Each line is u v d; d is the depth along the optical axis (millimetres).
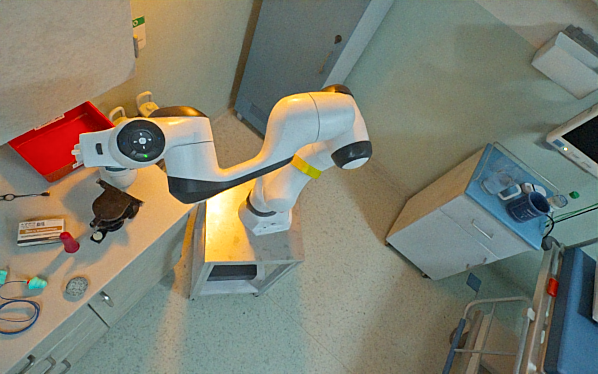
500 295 2590
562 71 1514
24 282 942
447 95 2049
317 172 1023
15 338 894
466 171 1971
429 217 2013
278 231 1407
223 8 1637
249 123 2564
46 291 956
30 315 923
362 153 825
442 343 2260
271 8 1747
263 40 1904
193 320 1848
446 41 1874
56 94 739
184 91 1861
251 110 2350
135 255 1064
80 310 1073
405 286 2362
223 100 2368
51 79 704
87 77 774
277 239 1392
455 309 2409
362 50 2112
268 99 2174
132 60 850
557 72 1525
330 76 1844
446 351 2244
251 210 1283
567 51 1569
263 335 1926
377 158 2663
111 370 1650
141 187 1165
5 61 609
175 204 1176
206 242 1294
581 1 1497
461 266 2114
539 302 1731
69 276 987
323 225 2370
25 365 1020
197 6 1474
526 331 1640
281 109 714
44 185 1075
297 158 1015
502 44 1741
